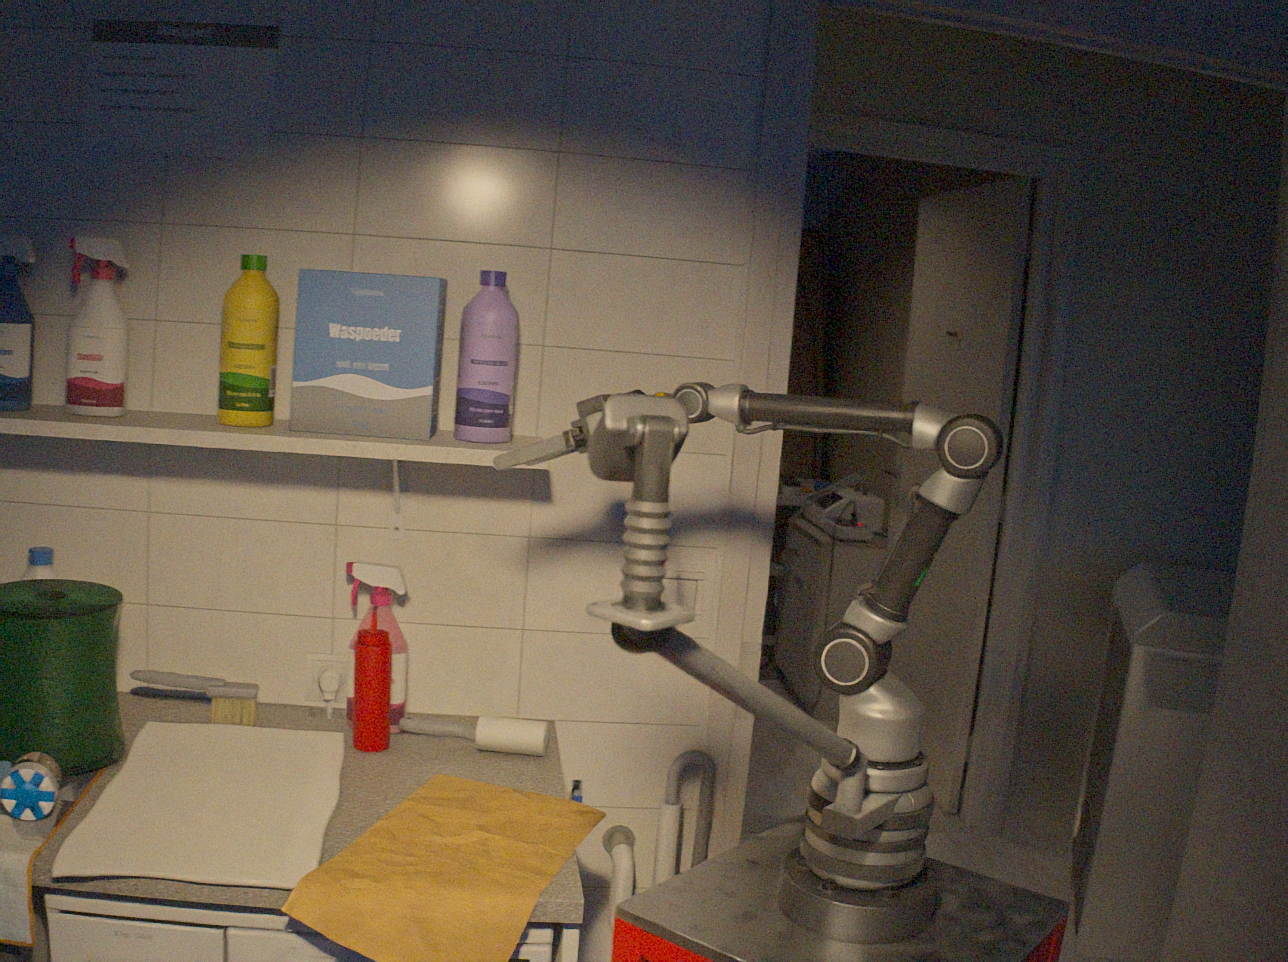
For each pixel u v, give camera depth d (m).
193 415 1.781
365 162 1.793
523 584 1.909
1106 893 2.864
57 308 1.762
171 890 1.274
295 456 1.839
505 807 1.575
